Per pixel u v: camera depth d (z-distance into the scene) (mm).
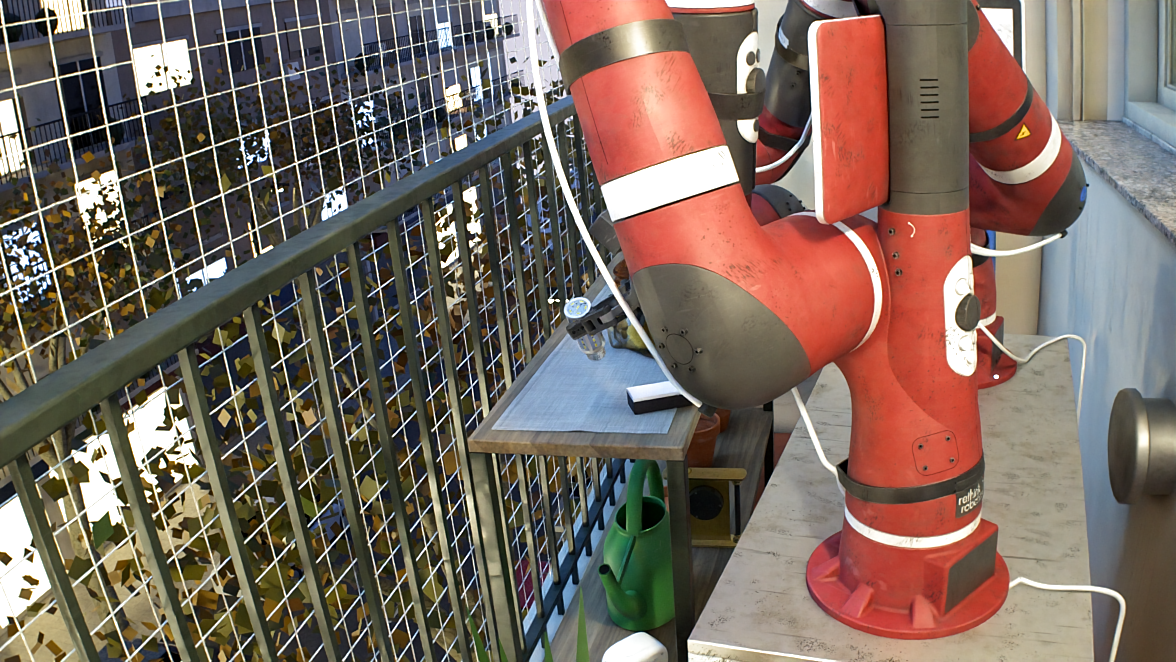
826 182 762
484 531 1373
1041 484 1113
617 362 1520
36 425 647
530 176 1748
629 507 1657
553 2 764
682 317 762
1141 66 2030
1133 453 1304
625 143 747
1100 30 2063
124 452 765
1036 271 2461
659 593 1672
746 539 1086
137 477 780
